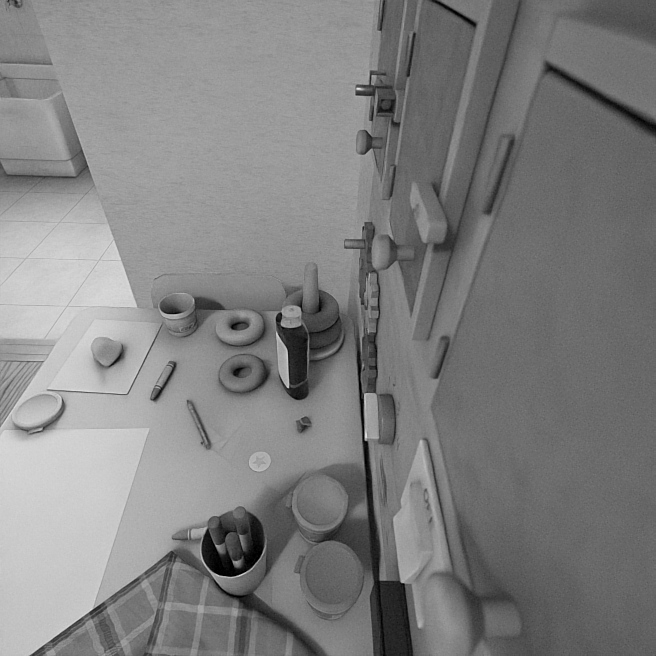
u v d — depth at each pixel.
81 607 0.465
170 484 0.572
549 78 0.109
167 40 0.740
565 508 0.098
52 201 2.136
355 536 0.531
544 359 0.108
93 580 0.485
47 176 2.345
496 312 0.138
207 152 0.871
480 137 0.180
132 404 0.666
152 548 0.512
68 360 0.726
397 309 0.364
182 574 0.479
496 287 0.138
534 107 0.116
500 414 0.133
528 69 0.120
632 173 0.079
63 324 1.483
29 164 2.294
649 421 0.074
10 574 0.486
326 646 0.448
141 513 0.542
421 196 0.206
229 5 0.708
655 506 0.072
